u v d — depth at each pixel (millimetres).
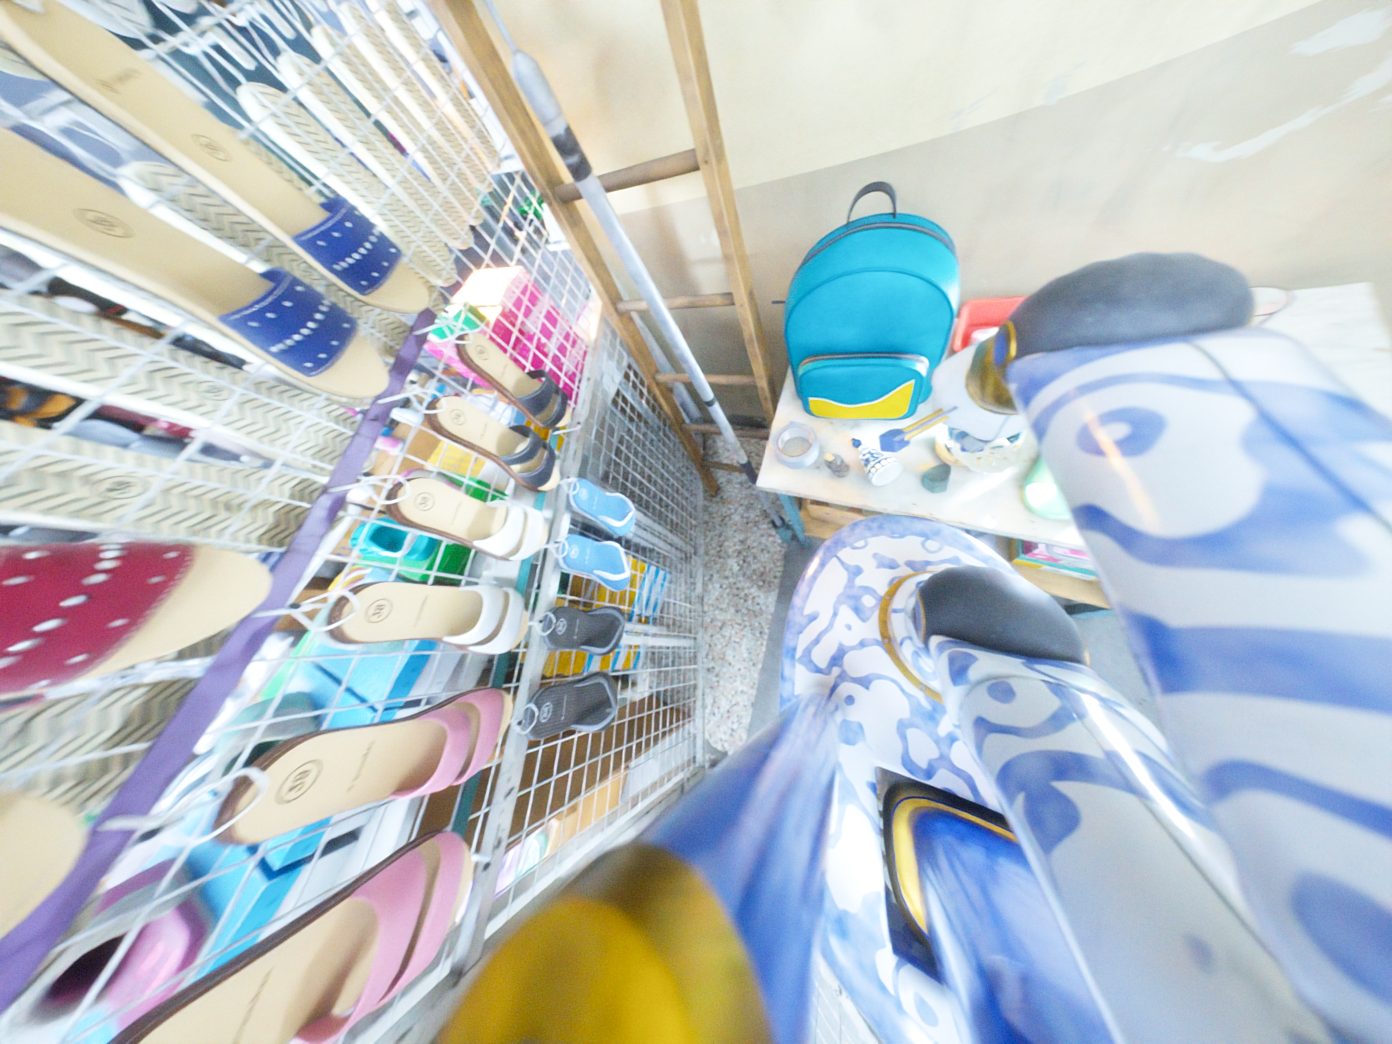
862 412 837
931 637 334
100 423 1953
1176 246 752
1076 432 158
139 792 333
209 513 391
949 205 774
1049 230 769
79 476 344
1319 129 616
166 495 374
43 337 346
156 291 338
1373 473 114
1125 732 221
